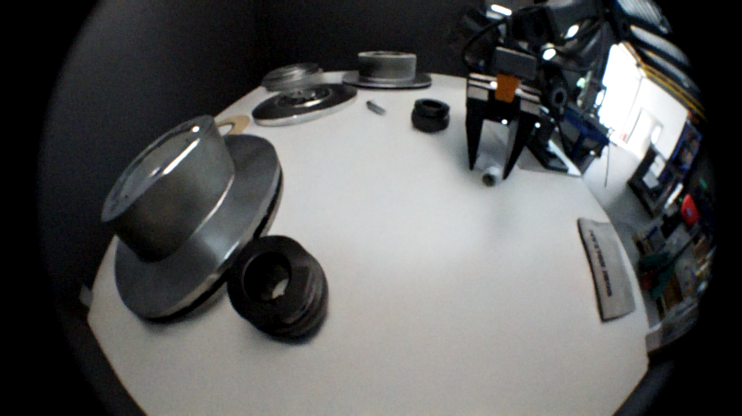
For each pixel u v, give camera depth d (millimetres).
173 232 121
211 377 80
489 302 134
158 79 214
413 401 87
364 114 374
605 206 1305
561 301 120
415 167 252
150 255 109
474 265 158
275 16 521
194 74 330
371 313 134
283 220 194
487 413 70
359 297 143
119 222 71
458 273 154
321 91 444
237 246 140
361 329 126
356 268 160
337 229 187
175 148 199
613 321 80
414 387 94
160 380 53
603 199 1386
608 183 1628
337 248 173
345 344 117
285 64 701
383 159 264
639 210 1214
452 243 175
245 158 225
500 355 102
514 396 74
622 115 3802
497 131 325
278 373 97
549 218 190
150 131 239
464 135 321
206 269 119
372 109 393
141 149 222
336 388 94
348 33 615
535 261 154
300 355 109
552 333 102
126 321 74
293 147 293
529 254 160
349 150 281
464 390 88
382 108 365
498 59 127
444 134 319
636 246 843
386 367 106
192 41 268
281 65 702
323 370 103
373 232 185
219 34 358
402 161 261
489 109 227
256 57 605
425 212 201
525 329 112
